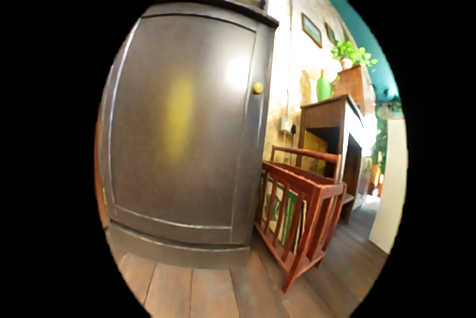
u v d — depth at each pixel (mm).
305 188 273
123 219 181
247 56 281
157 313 100
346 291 196
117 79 130
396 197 266
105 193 144
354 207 666
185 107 244
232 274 316
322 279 285
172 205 258
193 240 282
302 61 798
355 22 966
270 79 308
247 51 279
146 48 162
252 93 295
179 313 135
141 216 212
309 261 299
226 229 317
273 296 251
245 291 262
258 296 250
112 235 150
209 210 299
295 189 439
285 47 723
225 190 310
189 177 270
